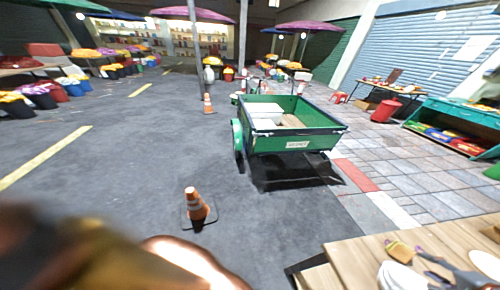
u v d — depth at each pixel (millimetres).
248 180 1634
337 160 2026
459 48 2705
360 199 1518
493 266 498
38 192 1359
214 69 6264
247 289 394
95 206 1284
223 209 1335
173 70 6700
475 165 2136
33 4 4413
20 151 1786
